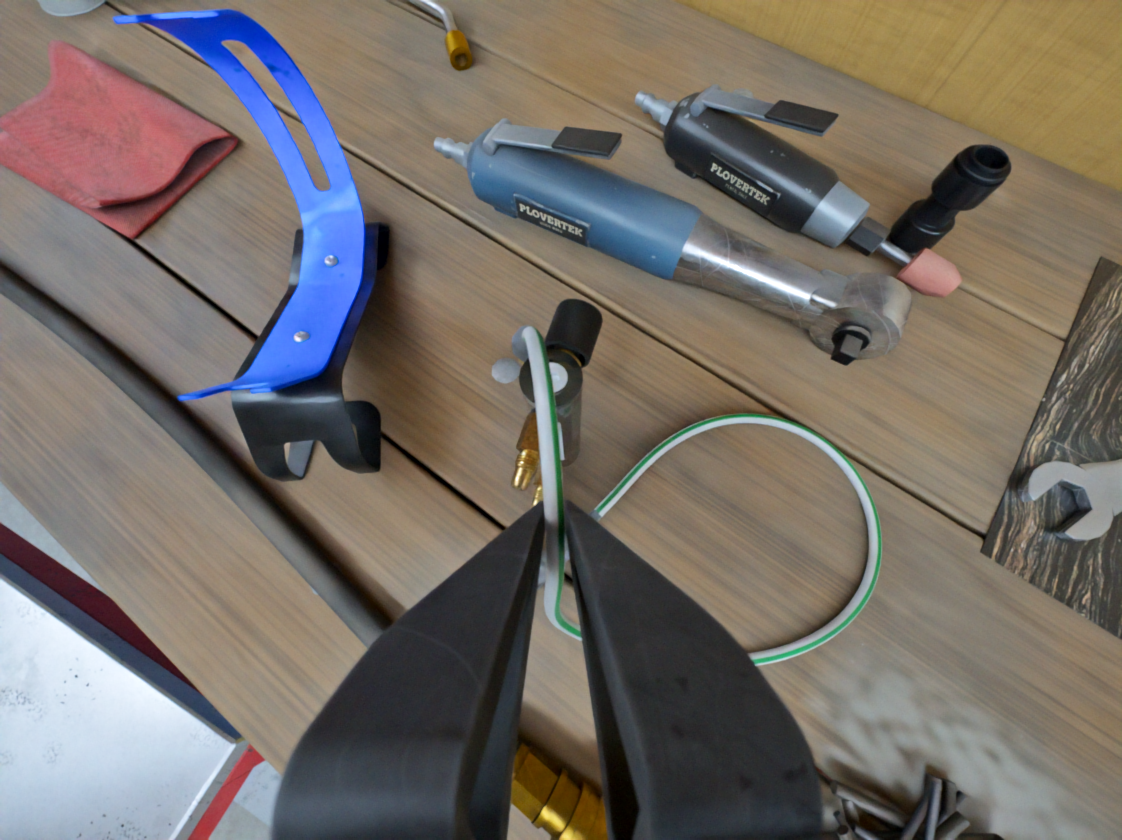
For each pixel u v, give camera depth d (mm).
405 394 235
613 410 232
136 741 217
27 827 206
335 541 210
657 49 327
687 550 208
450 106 308
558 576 119
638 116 304
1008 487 217
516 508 215
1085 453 223
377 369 240
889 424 229
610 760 76
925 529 211
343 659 193
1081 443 224
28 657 230
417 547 209
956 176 218
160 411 219
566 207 235
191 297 256
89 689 225
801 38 321
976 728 184
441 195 281
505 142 230
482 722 55
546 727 185
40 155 283
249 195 281
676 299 255
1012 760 181
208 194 282
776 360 241
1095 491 209
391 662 59
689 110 254
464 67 319
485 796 74
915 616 199
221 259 265
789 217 251
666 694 54
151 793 210
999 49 268
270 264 264
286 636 197
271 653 194
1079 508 212
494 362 242
